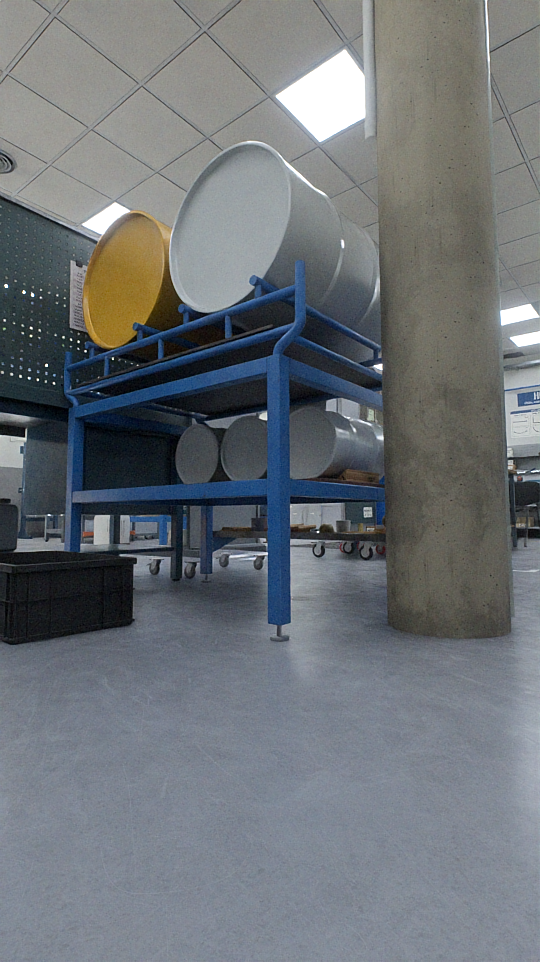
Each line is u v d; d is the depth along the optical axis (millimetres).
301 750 770
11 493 9264
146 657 1287
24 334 2236
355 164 4118
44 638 1482
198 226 1880
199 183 1883
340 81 3328
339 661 1245
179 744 791
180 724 868
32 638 1457
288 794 647
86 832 570
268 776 693
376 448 2091
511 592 1694
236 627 1636
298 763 729
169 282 1996
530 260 5671
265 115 3614
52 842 553
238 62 3196
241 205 1746
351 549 4862
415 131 1647
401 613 1583
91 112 3581
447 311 1564
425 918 446
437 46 1643
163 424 2608
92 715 909
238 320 1848
